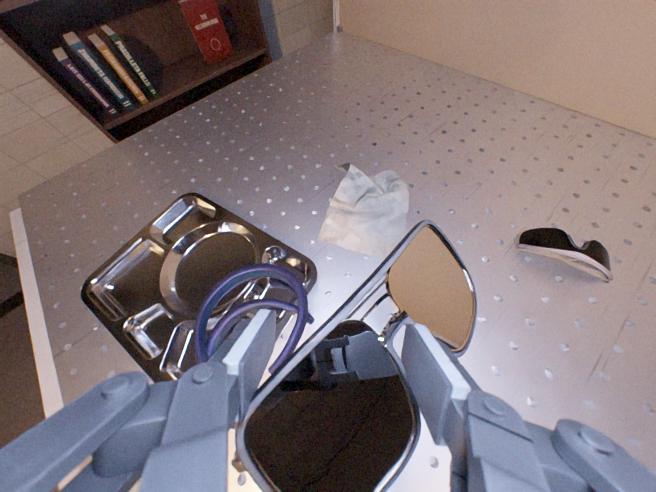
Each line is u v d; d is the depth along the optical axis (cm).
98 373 36.3
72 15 82.4
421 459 28.1
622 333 32.5
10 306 140.3
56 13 79.9
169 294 40.3
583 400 29.4
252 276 38.3
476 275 38.4
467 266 39.3
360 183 43.0
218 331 32.8
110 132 92.9
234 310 34.2
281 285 40.6
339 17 85.8
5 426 109.3
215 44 101.0
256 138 61.3
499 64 60.4
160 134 66.3
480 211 44.3
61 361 37.7
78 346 38.6
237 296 40.3
